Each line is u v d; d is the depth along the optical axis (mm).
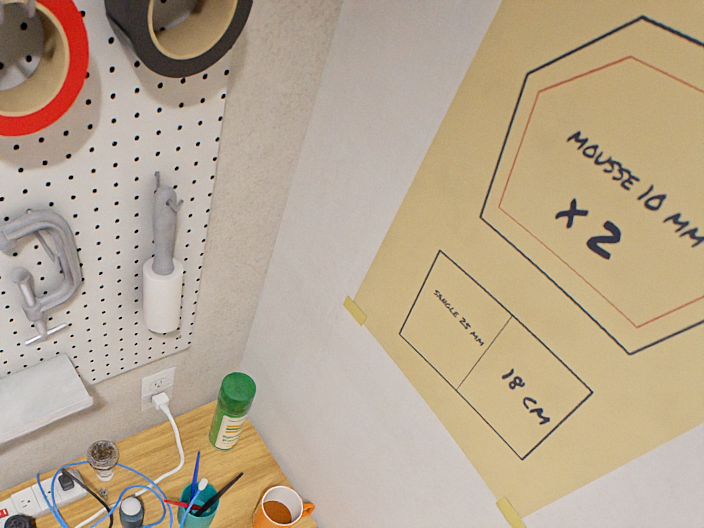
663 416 366
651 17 263
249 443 1108
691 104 266
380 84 469
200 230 652
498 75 364
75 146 469
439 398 605
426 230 509
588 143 331
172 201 550
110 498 1055
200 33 389
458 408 582
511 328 468
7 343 679
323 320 757
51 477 1070
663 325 339
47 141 451
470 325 514
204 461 1090
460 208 459
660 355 350
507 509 569
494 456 558
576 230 369
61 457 1082
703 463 350
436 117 434
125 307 727
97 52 395
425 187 484
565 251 385
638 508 416
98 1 358
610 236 347
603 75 301
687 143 278
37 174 478
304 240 708
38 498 1017
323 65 517
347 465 872
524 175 387
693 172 282
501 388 511
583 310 393
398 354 639
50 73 362
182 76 402
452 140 431
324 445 916
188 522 985
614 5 276
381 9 425
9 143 436
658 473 387
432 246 512
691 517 373
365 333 683
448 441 622
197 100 477
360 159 544
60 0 306
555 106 339
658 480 390
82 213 547
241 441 1110
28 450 995
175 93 461
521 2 322
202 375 1053
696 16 244
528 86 349
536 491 520
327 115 553
